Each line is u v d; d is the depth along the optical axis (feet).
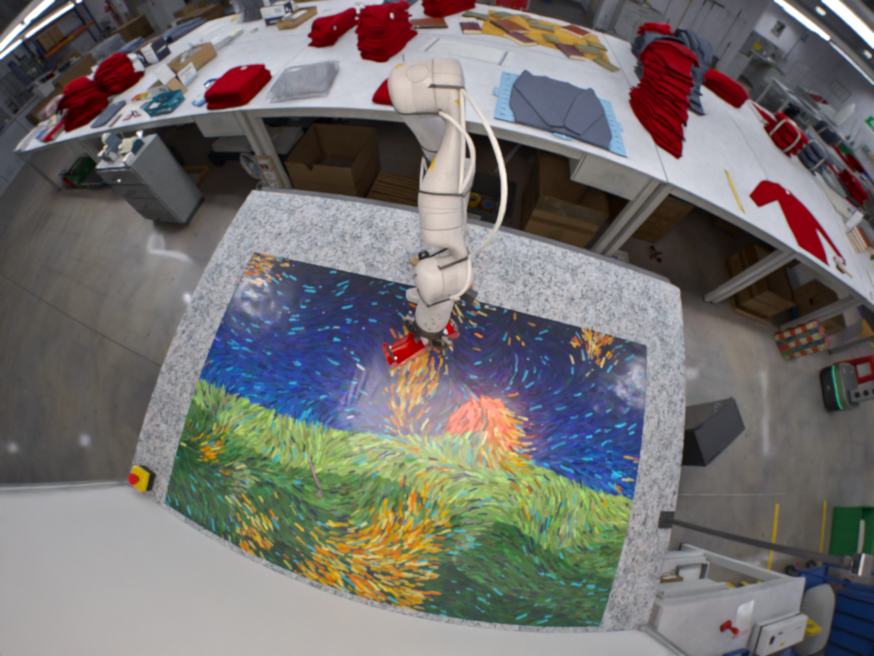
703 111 4.801
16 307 6.233
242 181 7.622
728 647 1.543
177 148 8.563
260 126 4.964
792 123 4.383
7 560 0.605
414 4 6.715
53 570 0.808
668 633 1.787
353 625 1.763
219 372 2.905
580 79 4.916
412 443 2.700
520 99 4.296
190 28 7.291
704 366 5.685
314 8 6.348
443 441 2.707
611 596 2.063
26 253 7.194
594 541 2.304
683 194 3.957
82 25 17.274
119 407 5.255
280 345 3.023
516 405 2.821
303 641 1.405
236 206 7.267
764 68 12.415
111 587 1.017
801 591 1.593
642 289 3.287
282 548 2.295
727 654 1.474
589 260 3.415
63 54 17.140
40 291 6.458
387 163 7.697
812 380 5.375
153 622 0.972
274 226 3.578
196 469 2.521
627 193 4.432
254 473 2.550
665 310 3.188
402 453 2.667
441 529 2.411
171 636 0.949
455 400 2.844
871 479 3.801
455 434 2.730
